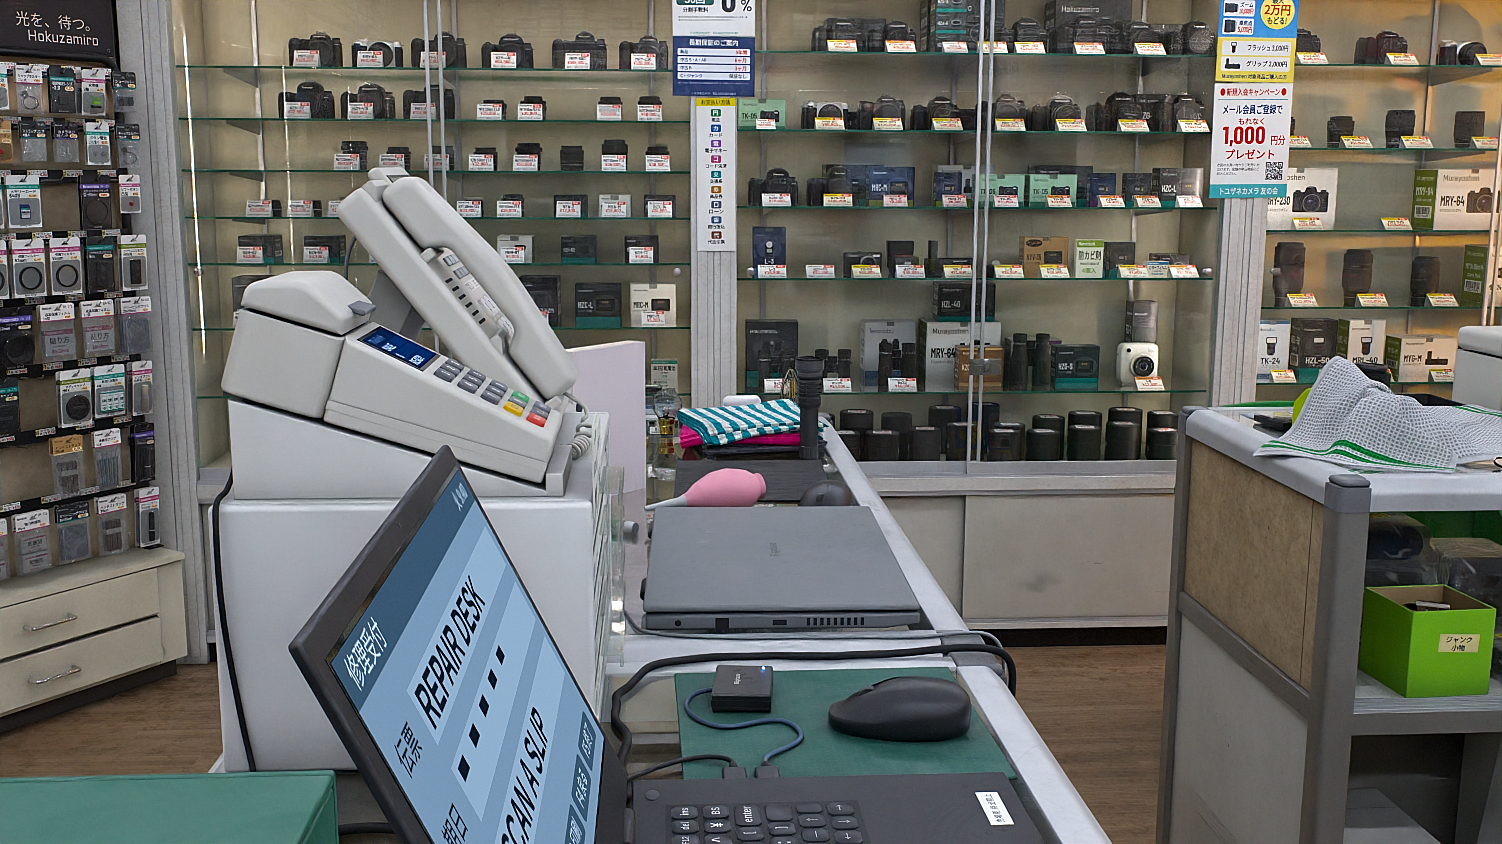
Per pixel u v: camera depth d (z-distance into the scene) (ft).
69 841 0.964
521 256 12.379
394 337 3.308
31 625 10.935
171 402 12.171
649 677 3.808
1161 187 12.906
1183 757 8.164
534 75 13.259
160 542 12.371
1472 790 7.937
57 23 11.156
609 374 5.757
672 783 3.009
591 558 3.130
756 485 5.506
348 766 3.169
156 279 11.987
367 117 12.077
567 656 3.159
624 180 13.478
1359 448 6.585
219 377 13.393
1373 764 8.502
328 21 13.056
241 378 3.071
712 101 12.023
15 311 10.661
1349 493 6.177
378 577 2.066
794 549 4.744
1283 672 6.850
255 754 3.151
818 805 2.895
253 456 3.102
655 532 4.956
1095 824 2.974
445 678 2.135
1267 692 7.026
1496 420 7.297
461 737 2.079
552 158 13.399
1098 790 10.115
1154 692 12.008
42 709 11.313
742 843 2.731
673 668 3.834
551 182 13.437
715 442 6.565
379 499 3.127
